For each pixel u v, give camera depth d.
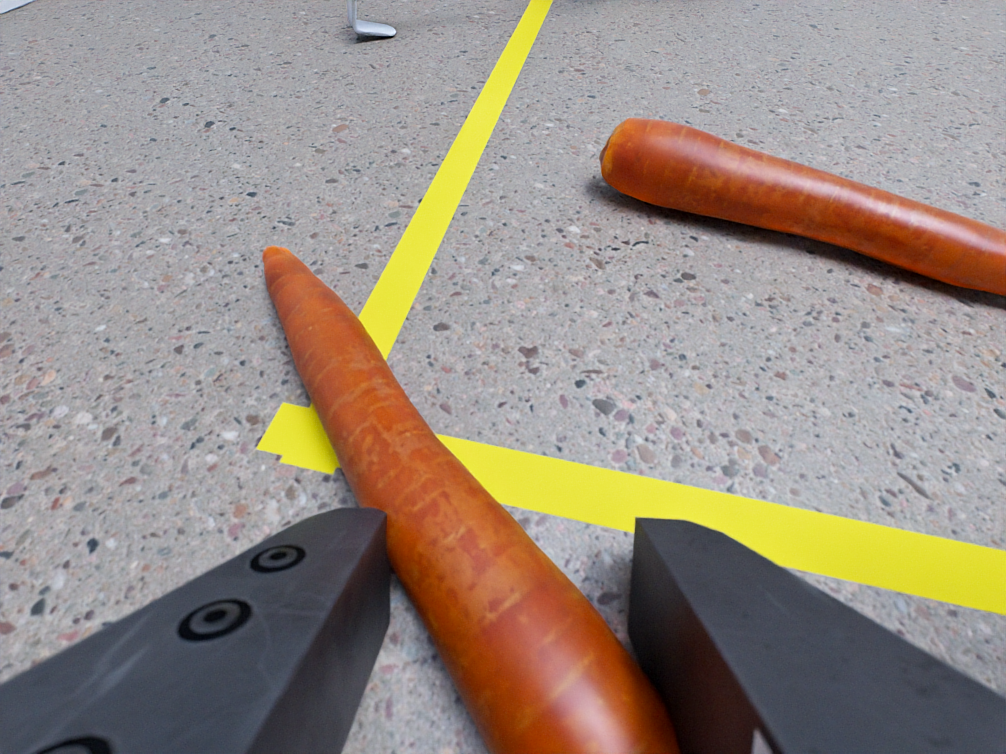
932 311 0.153
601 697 0.069
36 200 0.191
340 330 0.122
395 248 0.173
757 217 0.167
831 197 0.156
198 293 0.159
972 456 0.123
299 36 0.293
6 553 0.109
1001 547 0.109
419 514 0.089
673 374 0.138
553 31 0.297
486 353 0.143
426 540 0.087
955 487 0.118
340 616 0.067
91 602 0.103
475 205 0.188
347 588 0.070
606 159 0.178
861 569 0.106
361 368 0.114
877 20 0.306
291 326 0.128
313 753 0.058
